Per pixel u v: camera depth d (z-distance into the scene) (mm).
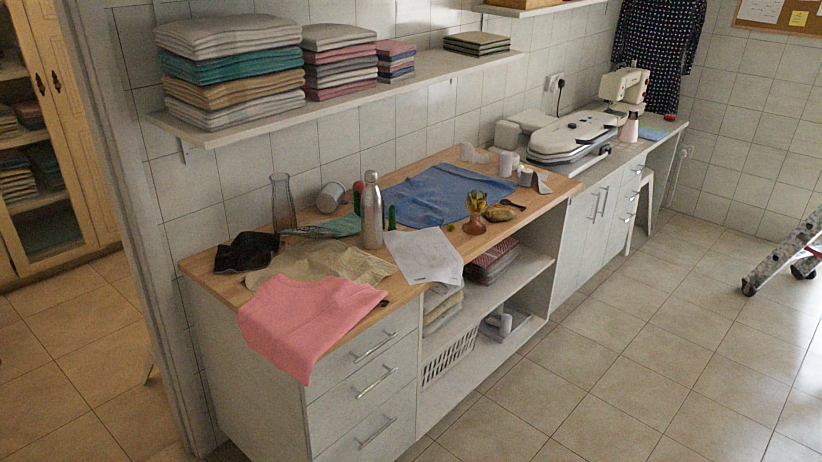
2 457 2091
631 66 3269
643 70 3252
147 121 1497
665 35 3283
